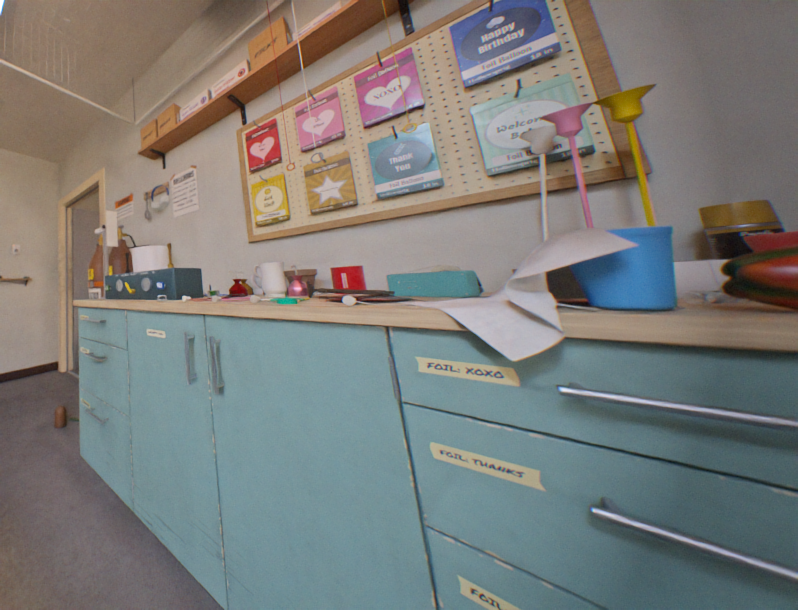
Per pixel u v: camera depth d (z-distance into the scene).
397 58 0.879
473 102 0.761
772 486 0.251
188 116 1.458
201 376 0.771
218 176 1.473
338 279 0.899
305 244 1.107
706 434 0.270
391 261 0.896
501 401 0.368
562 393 0.312
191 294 1.046
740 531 0.257
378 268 0.921
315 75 1.113
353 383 0.496
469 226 0.769
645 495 0.292
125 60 1.953
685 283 0.406
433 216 0.826
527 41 0.681
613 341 0.310
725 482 0.263
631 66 0.599
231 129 1.423
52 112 2.487
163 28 1.723
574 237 0.336
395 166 0.865
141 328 1.002
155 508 0.890
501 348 0.343
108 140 2.476
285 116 1.178
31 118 2.560
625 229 0.309
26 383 2.681
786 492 0.245
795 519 0.241
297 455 0.563
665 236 0.303
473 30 0.752
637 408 0.297
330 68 1.071
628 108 0.501
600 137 0.611
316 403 0.541
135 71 2.056
